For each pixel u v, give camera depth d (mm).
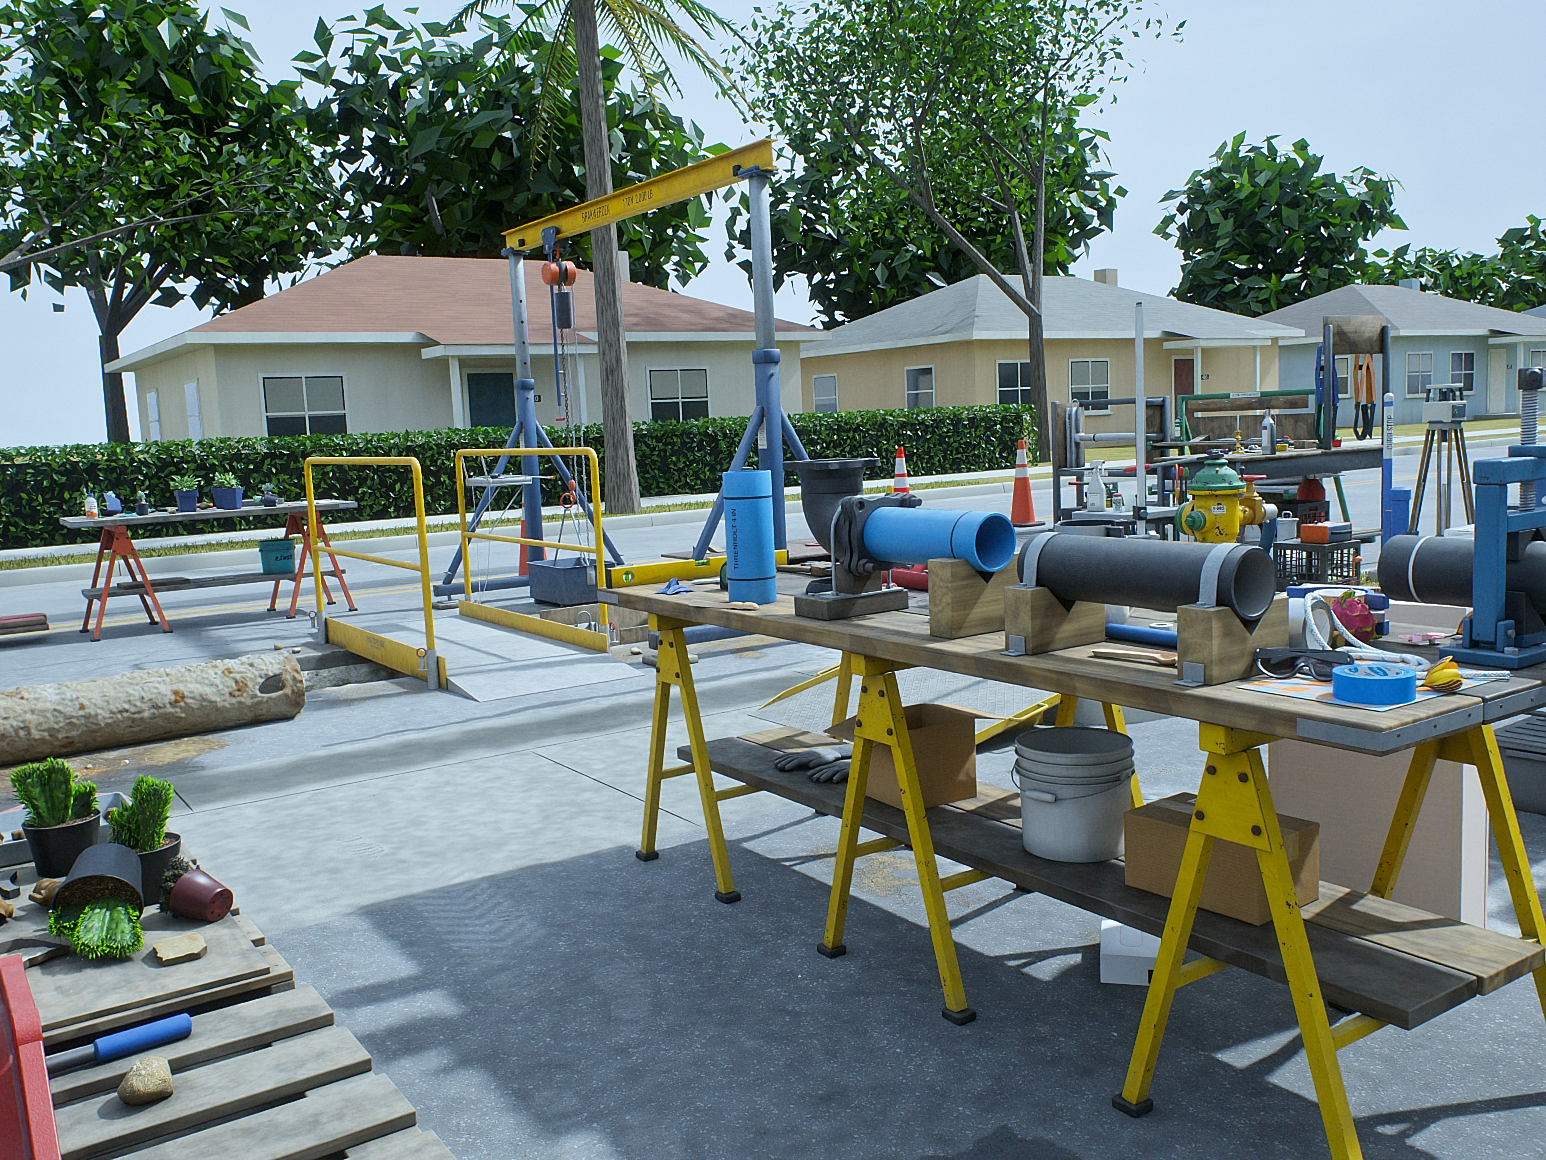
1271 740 2118
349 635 7816
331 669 7825
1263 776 2079
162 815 2403
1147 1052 2311
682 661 3553
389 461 6729
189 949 2141
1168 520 7527
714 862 3506
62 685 5503
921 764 3171
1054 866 2749
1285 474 9034
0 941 2265
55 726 5399
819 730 5294
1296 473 9102
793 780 3489
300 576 9442
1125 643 2531
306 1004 1921
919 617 2968
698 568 3895
